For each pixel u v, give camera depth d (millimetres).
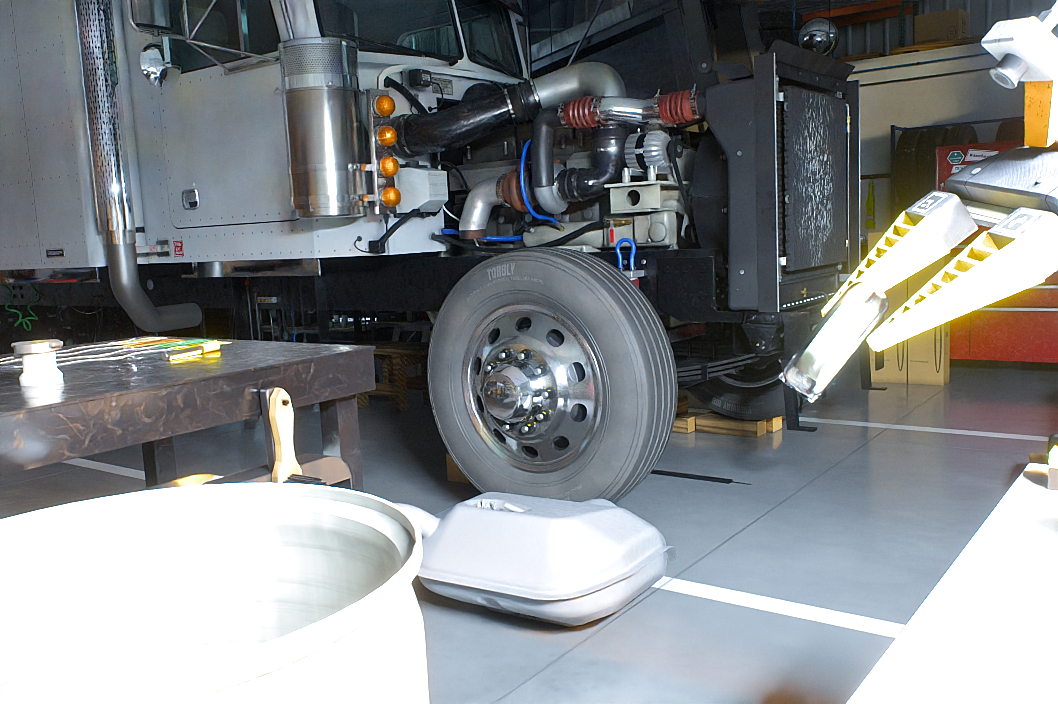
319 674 785
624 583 2647
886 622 2752
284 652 737
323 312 5103
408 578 885
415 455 5136
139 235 5222
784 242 3725
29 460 1248
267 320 11629
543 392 3347
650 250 3926
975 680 784
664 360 3308
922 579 3059
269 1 4375
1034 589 963
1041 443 4720
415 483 4557
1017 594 953
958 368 7050
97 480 4934
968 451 4636
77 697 663
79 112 4958
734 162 3556
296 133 3943
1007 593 957
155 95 5015
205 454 5421
